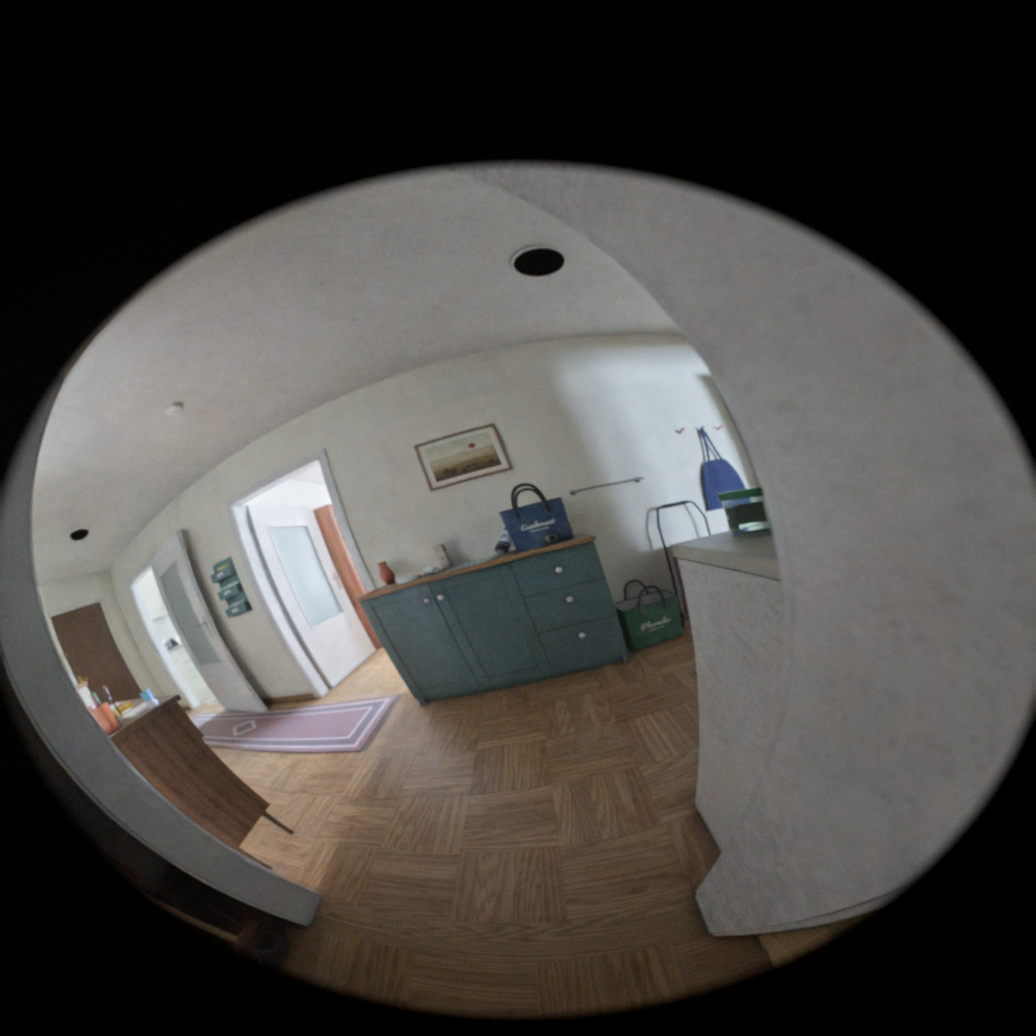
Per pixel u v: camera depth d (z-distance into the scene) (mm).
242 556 1850
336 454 1700
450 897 439
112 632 1751
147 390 471
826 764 86
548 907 381
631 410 1647
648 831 592
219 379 780
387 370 1453
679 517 1835
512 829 722
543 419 1672
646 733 1058
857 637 74
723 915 144
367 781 1068
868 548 62
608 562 1912
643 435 1694
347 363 1213
